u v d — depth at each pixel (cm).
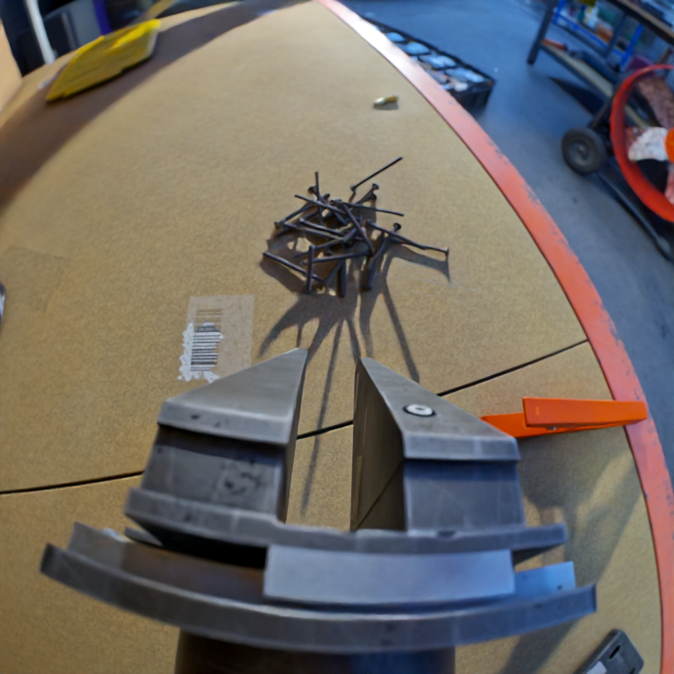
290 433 7.2
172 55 40.2
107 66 38.0
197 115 32.2
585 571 17.0
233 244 25.2
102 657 12.8
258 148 29.8
